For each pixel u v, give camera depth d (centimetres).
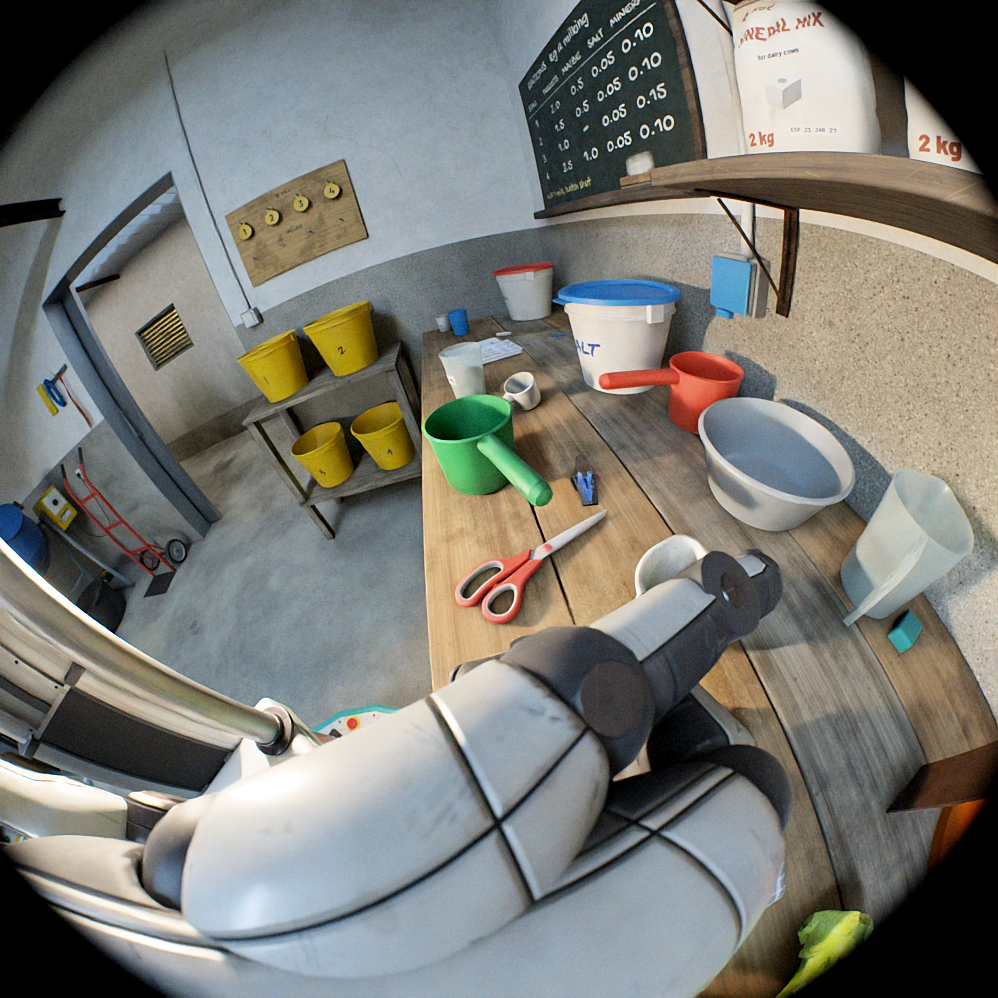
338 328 106.7
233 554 182.6
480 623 32.8
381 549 159.8
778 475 36.0
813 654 19.5
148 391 289.8
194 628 140.9
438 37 50.4
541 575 35.5
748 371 44.7
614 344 52.5
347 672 113.3
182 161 61.5
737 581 6.5
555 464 49.0
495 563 37.0
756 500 28.1
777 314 33.7
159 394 297.4
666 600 6.1
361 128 76.6
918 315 11.9
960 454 10.7
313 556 166.1
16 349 69.7
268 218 91.1
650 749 5.0
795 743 14.9
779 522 28.2
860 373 22.9
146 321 236.6
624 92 32.1
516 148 90.4
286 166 80.4
